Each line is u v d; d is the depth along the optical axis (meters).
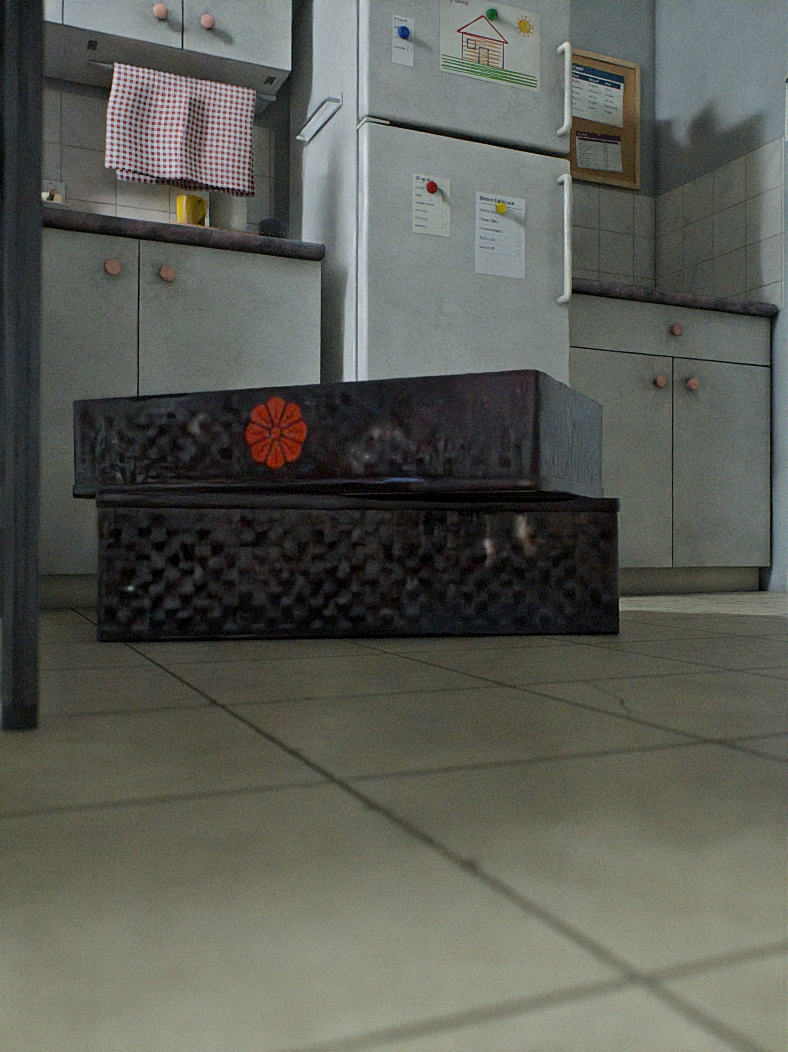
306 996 0.358
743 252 3.205
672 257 3.525
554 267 2.620
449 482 1.517
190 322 2.335
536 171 2.599
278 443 1.648
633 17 3.580
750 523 3.041
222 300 2.367
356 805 0.613
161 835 0.549
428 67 2.471
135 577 1.541
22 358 0.849
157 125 2.602
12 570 0.838
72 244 2.227
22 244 0.850
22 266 0.850
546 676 1.184
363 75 2.411
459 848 0.529
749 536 3.039
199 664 1.282
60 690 1.062
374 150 2.409
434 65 2.478
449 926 0.423
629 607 2.361
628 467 2.853
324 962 0.386
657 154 3.605
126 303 2.275
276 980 0.370
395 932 0.416
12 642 0.838
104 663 1.288
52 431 2.206
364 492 1.577
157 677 1.163
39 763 0.721
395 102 2.433
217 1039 0.327
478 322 2.524
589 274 3.492
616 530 1.699
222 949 0.398
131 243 2.280
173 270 2.293
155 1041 0.325
